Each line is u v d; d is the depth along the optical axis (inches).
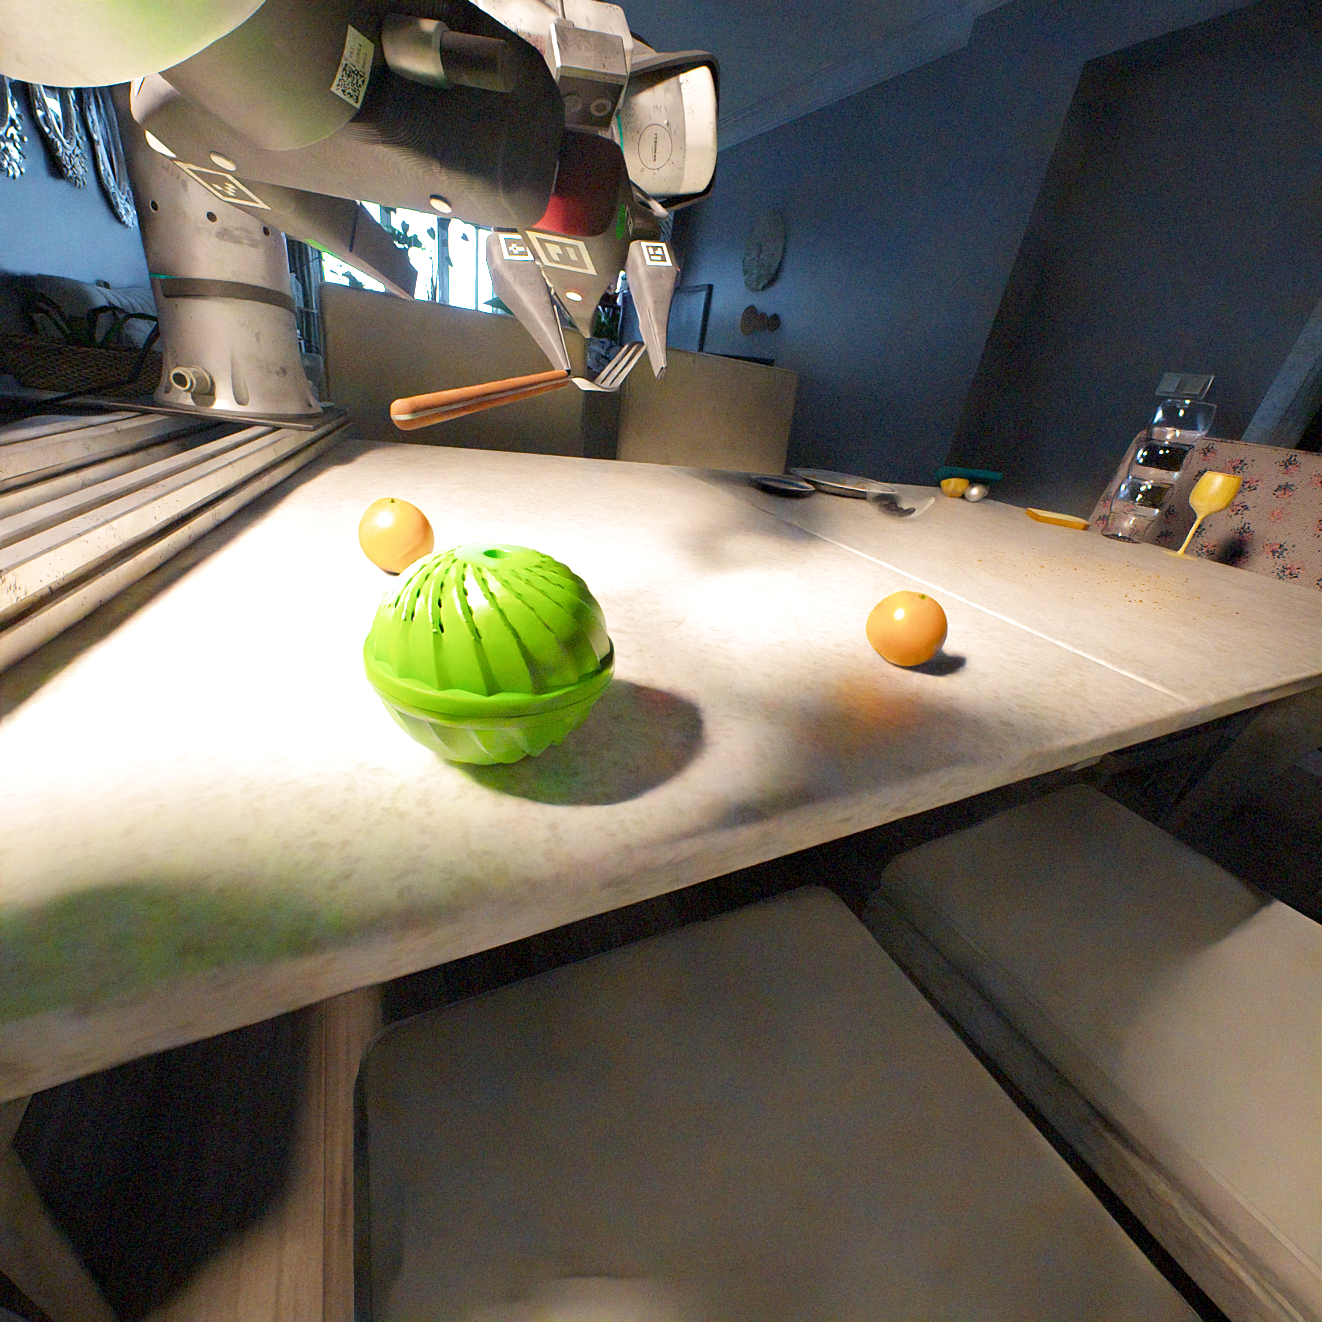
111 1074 29.04
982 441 115.80
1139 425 92.77
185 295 22.46
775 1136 15.17
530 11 13.62
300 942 6.27
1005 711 14.04
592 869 7.81
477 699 7.62
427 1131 14.39
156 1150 26.75
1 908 6.10
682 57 18.84
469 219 6.34
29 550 10.27
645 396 50.19
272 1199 25.86
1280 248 77.44
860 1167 14.86
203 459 18.20
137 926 6.15
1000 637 18.97
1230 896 26.64
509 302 14.84
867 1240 13.59
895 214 126.80
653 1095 15.65
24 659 10.01
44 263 92.52
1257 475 47.02
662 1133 14.86
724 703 12.32
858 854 51.41
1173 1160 17.21
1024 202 97.51
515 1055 16.22
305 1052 31.19
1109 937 23.13
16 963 5.64
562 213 6.58
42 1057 5.29
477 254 275.41
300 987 6.28
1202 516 39.19
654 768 9.94
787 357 160.93
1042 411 105.42
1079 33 88.56
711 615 16.81
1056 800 31.87
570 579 8.94
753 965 19.77
